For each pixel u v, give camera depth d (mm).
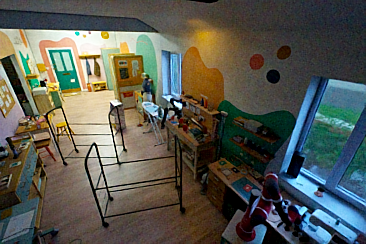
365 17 1303
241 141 2650
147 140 4776
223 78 2849
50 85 6979
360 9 1252
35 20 3225
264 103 2303
